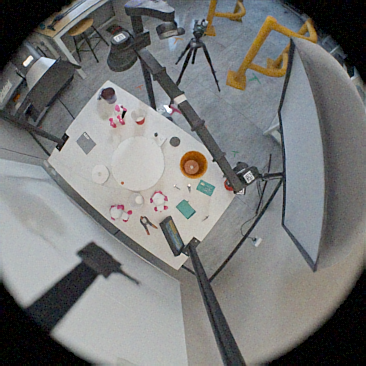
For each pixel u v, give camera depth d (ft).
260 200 5.501
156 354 1.286
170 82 2.161
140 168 3.339
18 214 1.777
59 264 1.747
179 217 3.495
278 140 5.832
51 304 0.378
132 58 2.162
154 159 3.359
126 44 2.043
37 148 5.204
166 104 6.125
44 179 3.364
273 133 5.837
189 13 6.485
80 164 3.464
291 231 1.987
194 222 3.501
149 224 3.401
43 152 5.444
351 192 0.860
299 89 1.403
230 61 6.360
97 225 3.664
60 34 3.328
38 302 0.337
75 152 3.472
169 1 6.519
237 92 6.276
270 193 6.111
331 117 0.913
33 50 1.279
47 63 1.449
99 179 3.267
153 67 2.158
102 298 1.775
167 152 3.554
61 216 2.793
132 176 3.325
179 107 2.188
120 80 6.113
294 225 1.877
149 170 3.344
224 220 5.988
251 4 6.804
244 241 5.763
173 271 4.884
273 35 6.644
